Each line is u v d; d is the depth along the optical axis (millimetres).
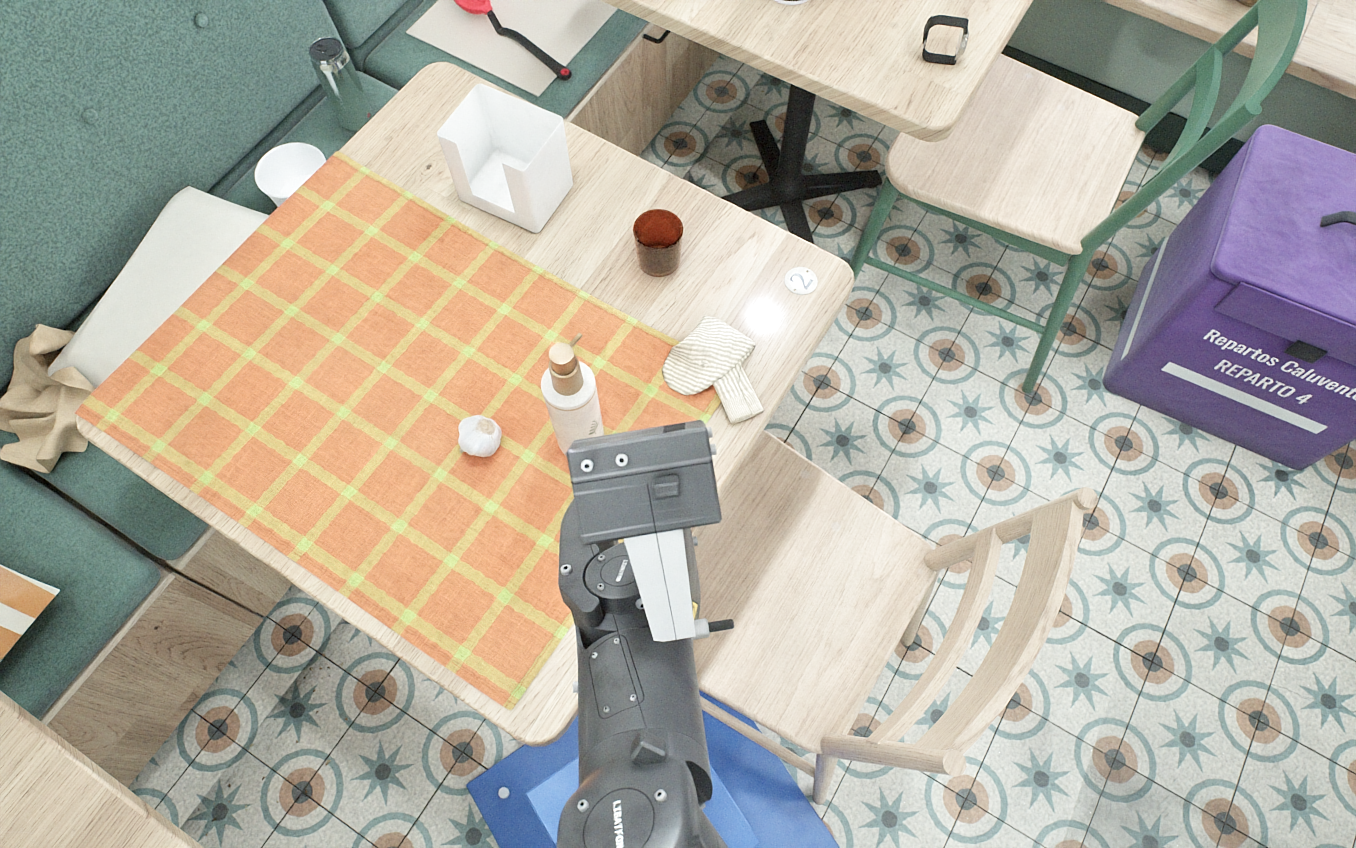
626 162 1231
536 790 911
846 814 1574
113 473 1335
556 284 1147
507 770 1592
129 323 1333
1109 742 1624
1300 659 1685
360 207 1198
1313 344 1539
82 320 1447
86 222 1362
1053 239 1530
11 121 1209
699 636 529
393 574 989
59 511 1313
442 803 1582
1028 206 1558
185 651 1479
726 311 1131
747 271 1156
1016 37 2168
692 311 1131
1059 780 1597
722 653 1238
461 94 1283
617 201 1203
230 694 1660
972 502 1816
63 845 877
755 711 1206
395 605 974
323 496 1027
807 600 1269
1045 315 2000
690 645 499
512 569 991
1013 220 1545
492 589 982
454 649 955
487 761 1611
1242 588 1741
